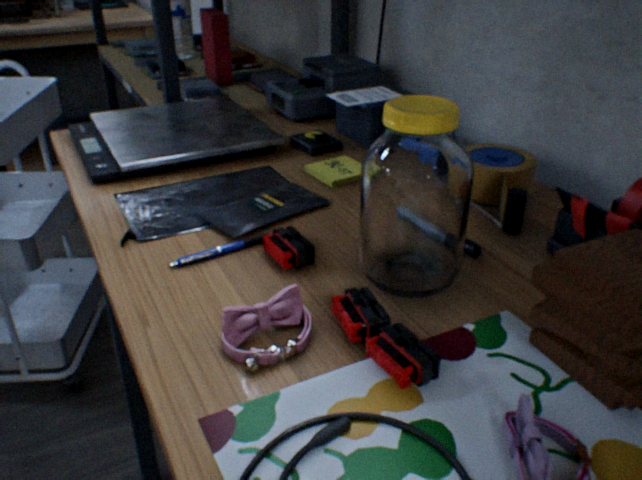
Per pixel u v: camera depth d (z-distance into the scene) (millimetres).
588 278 493
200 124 1039
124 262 695
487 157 835
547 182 926
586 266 498
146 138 976
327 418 476
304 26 1541
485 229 766
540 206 824
